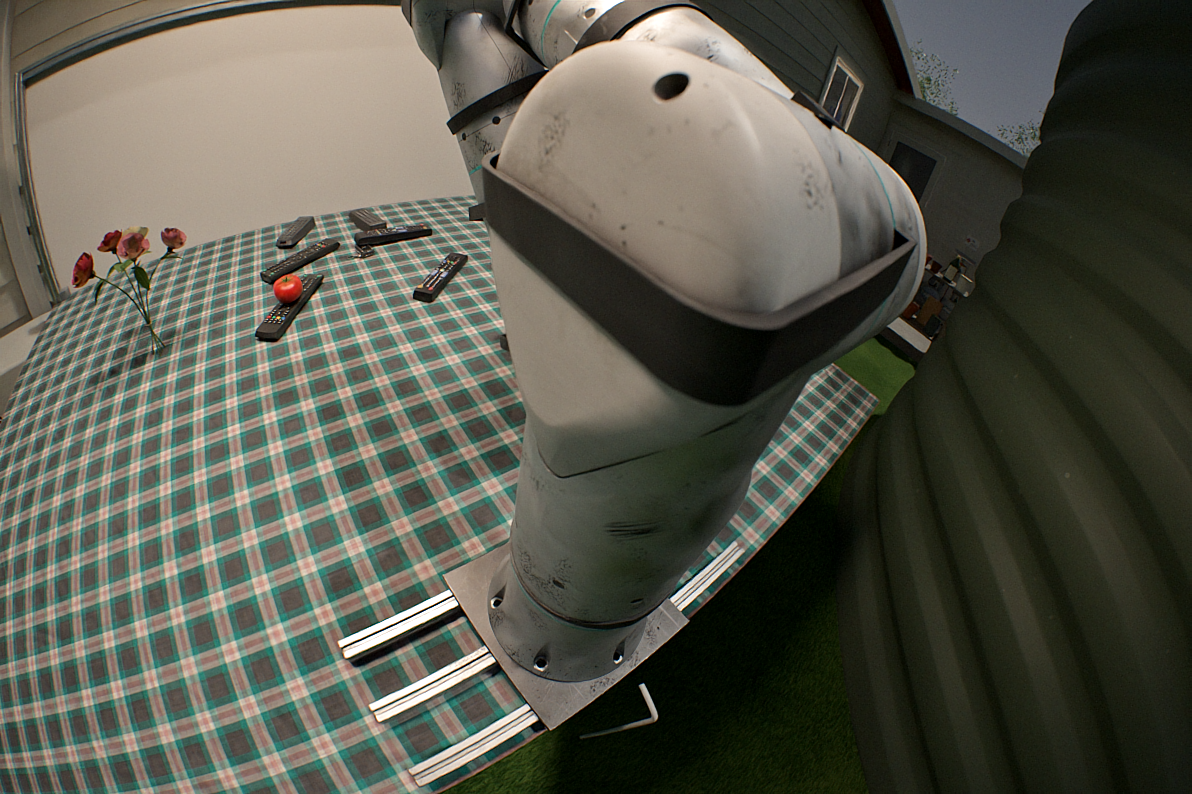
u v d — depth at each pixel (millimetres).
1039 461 610
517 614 304
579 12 187
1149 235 320
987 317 1024
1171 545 205
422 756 250
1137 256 353
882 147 4346
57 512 206
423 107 979
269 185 816
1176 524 205
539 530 208
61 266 409
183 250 716
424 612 345
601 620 244
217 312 589
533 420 155
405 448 504
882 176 127
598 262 92
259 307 631
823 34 2326
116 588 212
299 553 357
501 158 124
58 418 285
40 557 150
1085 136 488
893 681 840
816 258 81
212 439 411
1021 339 779
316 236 880
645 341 90
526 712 295
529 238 115
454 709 294
